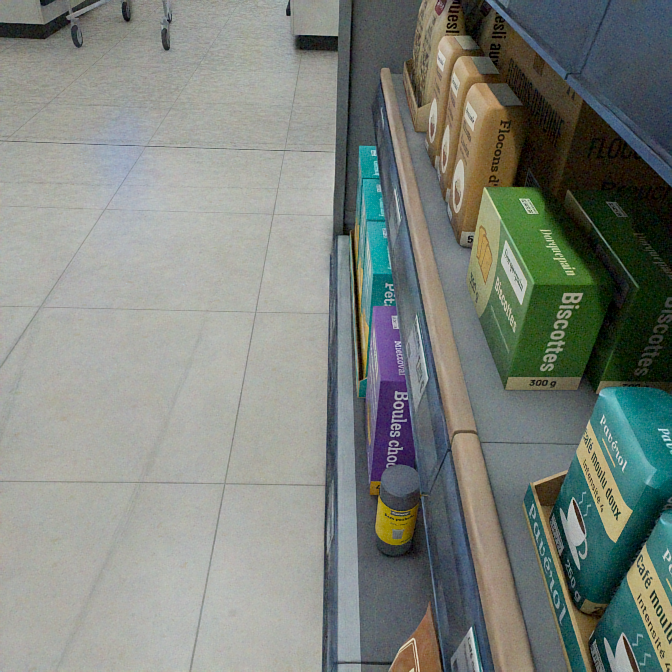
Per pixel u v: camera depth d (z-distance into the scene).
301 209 2.226
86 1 4.645
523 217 0.633
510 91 0.769
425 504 0.598
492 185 0.779
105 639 1.001
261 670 0.969
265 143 2.719
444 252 0.829
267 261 1.935
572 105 0.743
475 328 0.696
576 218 0.665
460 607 0.483
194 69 3.583
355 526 1.006
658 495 0.343
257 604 1.053
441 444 0.589
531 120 0.892
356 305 1.495
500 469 0.536
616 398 0.388
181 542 1.142
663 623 0.320
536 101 0.873
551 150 0.808
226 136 2.769
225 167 2.499
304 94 3.284
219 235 2.057
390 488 0.878
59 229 2.054
